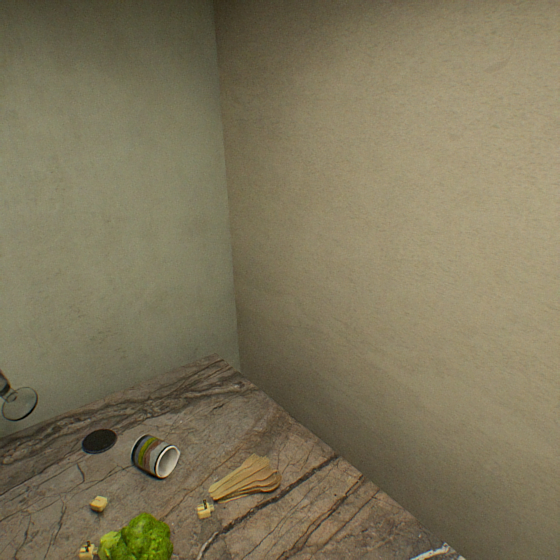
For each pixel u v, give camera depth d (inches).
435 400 51.08
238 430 58.35
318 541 44.82
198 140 66.91
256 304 73.96
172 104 63.29
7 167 54.25
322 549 44.09
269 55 56.97
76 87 56.03
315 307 62.82
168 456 53.85
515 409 43.94
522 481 45.37
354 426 63.05
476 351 45.53
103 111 58.52
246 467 51.94
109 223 62.90
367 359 57.67
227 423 59.52
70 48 54.53
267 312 72.14
